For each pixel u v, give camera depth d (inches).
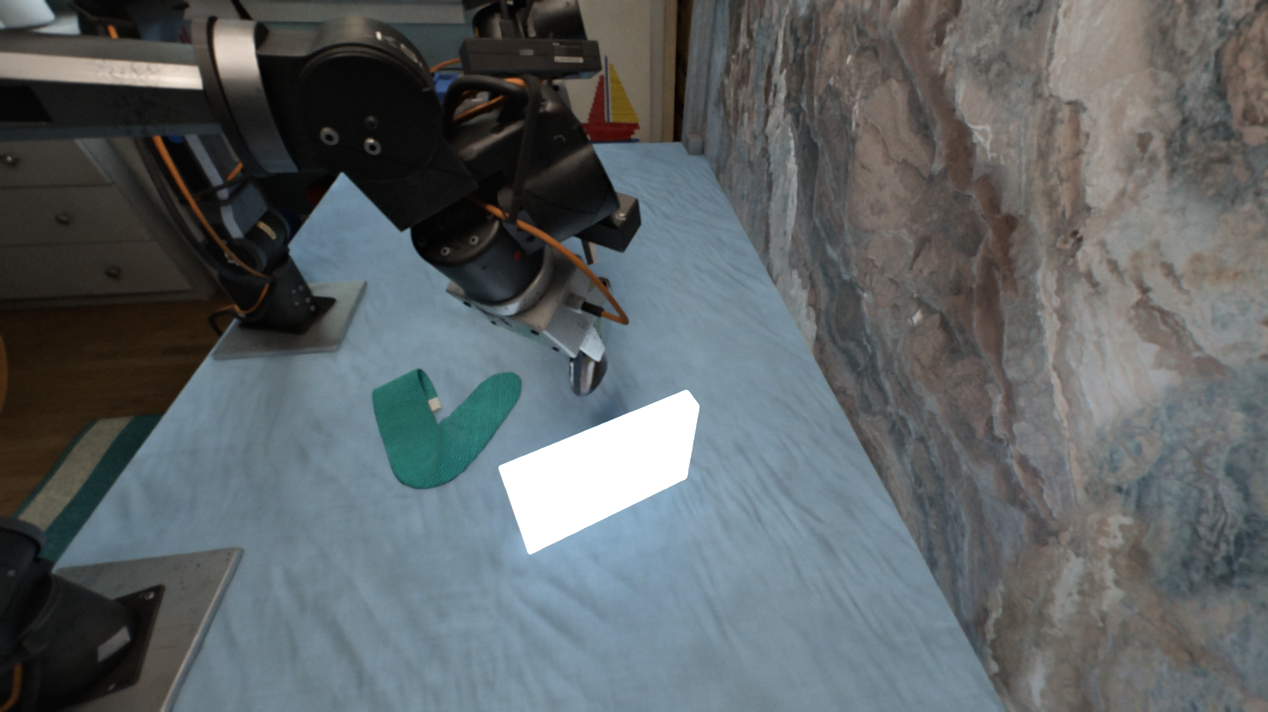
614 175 41.52
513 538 18.34
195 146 19.32
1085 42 11.28
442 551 17.90
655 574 17.57
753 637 16.20
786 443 21.96
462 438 21.12
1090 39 11.17
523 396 23.40
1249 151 8.68
